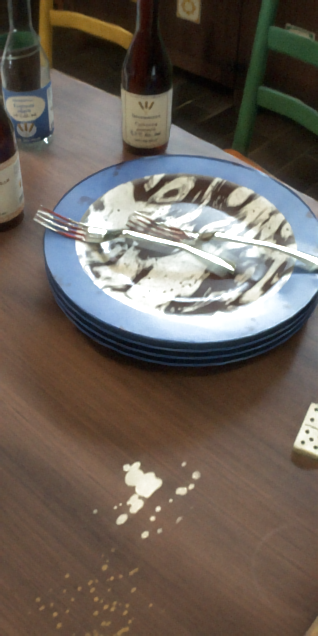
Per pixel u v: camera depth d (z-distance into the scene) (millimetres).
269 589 409
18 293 601
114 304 525
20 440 490
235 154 1264
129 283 560
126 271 572
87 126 816
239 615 396
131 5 2321
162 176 655
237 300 542
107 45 2794
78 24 1492
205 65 2260
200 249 595
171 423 505
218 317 519
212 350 501
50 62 1618
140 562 423
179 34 2262
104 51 2743
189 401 520
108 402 518
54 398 519
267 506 455
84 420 505
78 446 488
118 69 2604
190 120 2300
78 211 609
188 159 672
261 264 582
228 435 498
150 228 614
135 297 540
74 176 735
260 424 505
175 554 428
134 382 532
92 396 521
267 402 520
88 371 539
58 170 744
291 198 630
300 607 399
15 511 447
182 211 634
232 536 438
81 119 830
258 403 520
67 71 2589
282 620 393
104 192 632
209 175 657
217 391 527
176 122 2286
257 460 482
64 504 453
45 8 1501
